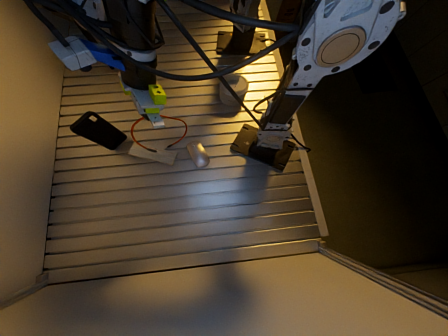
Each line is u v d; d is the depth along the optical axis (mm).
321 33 146
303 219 479
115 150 517
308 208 486
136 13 169
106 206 476
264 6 682
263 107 564
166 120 545
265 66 606
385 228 1244
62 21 603
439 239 1233
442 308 212
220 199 487
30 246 413
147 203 480
